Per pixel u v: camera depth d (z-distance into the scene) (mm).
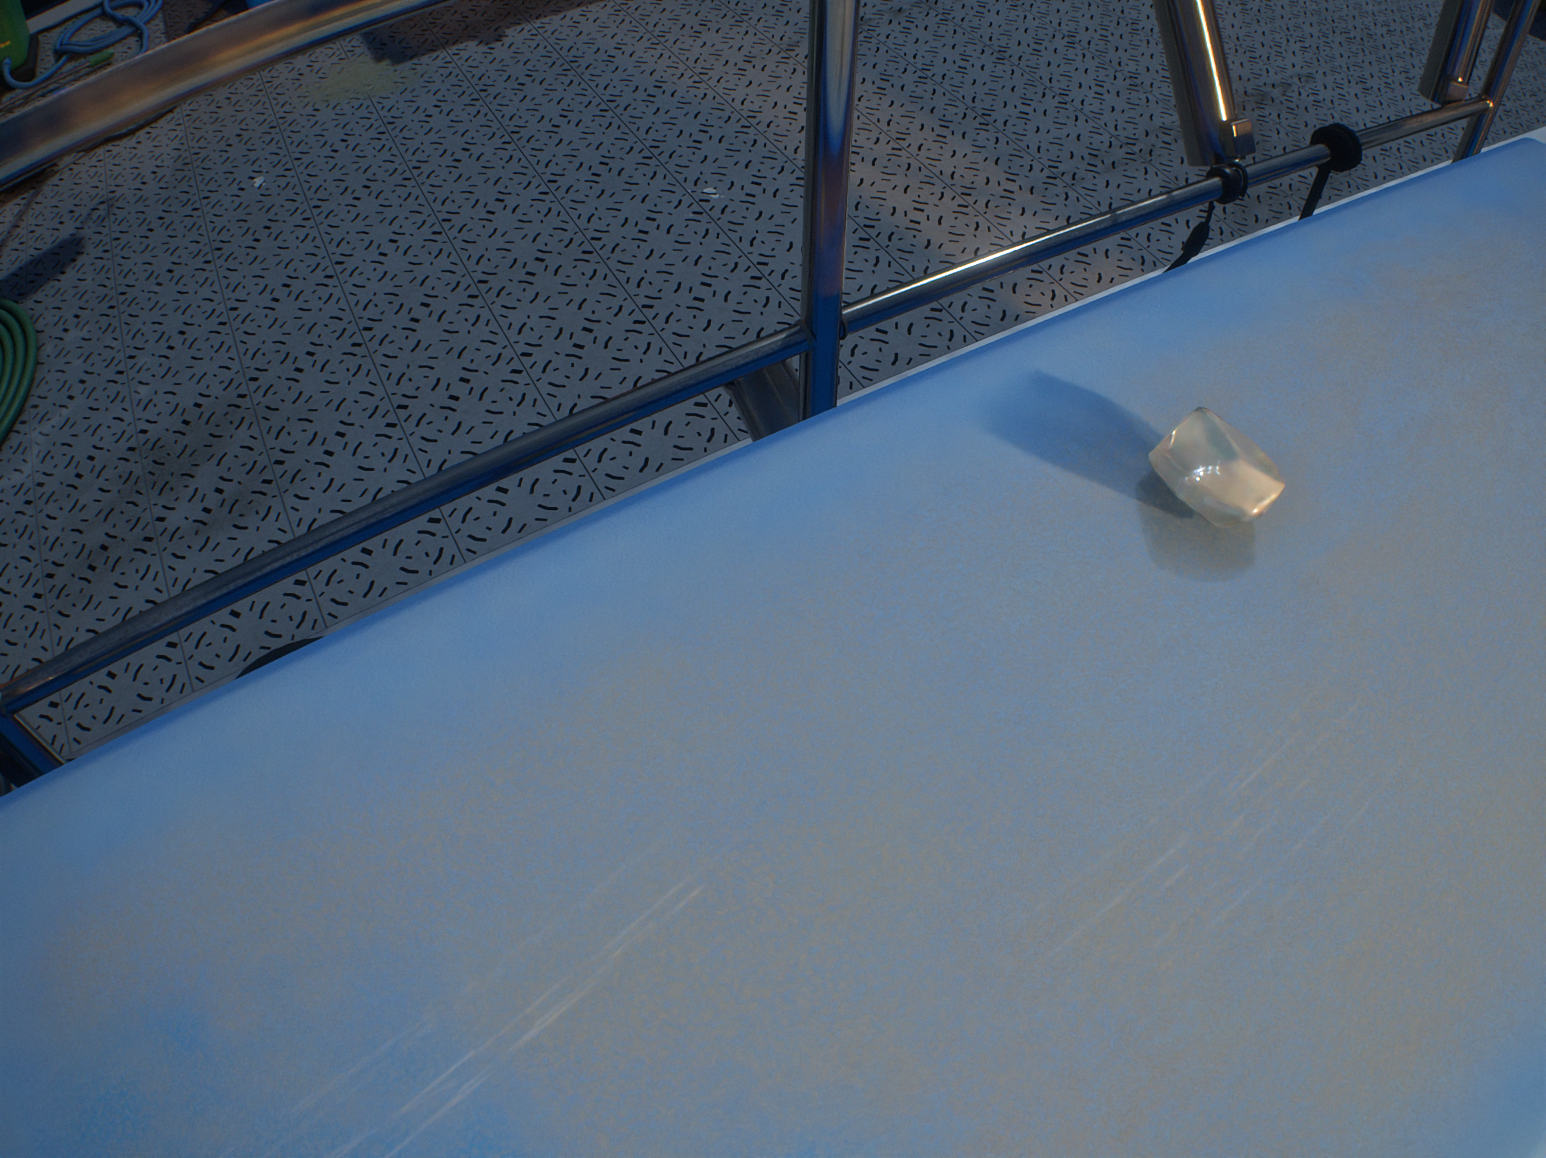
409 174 1615
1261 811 425
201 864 385
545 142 1669
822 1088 356
